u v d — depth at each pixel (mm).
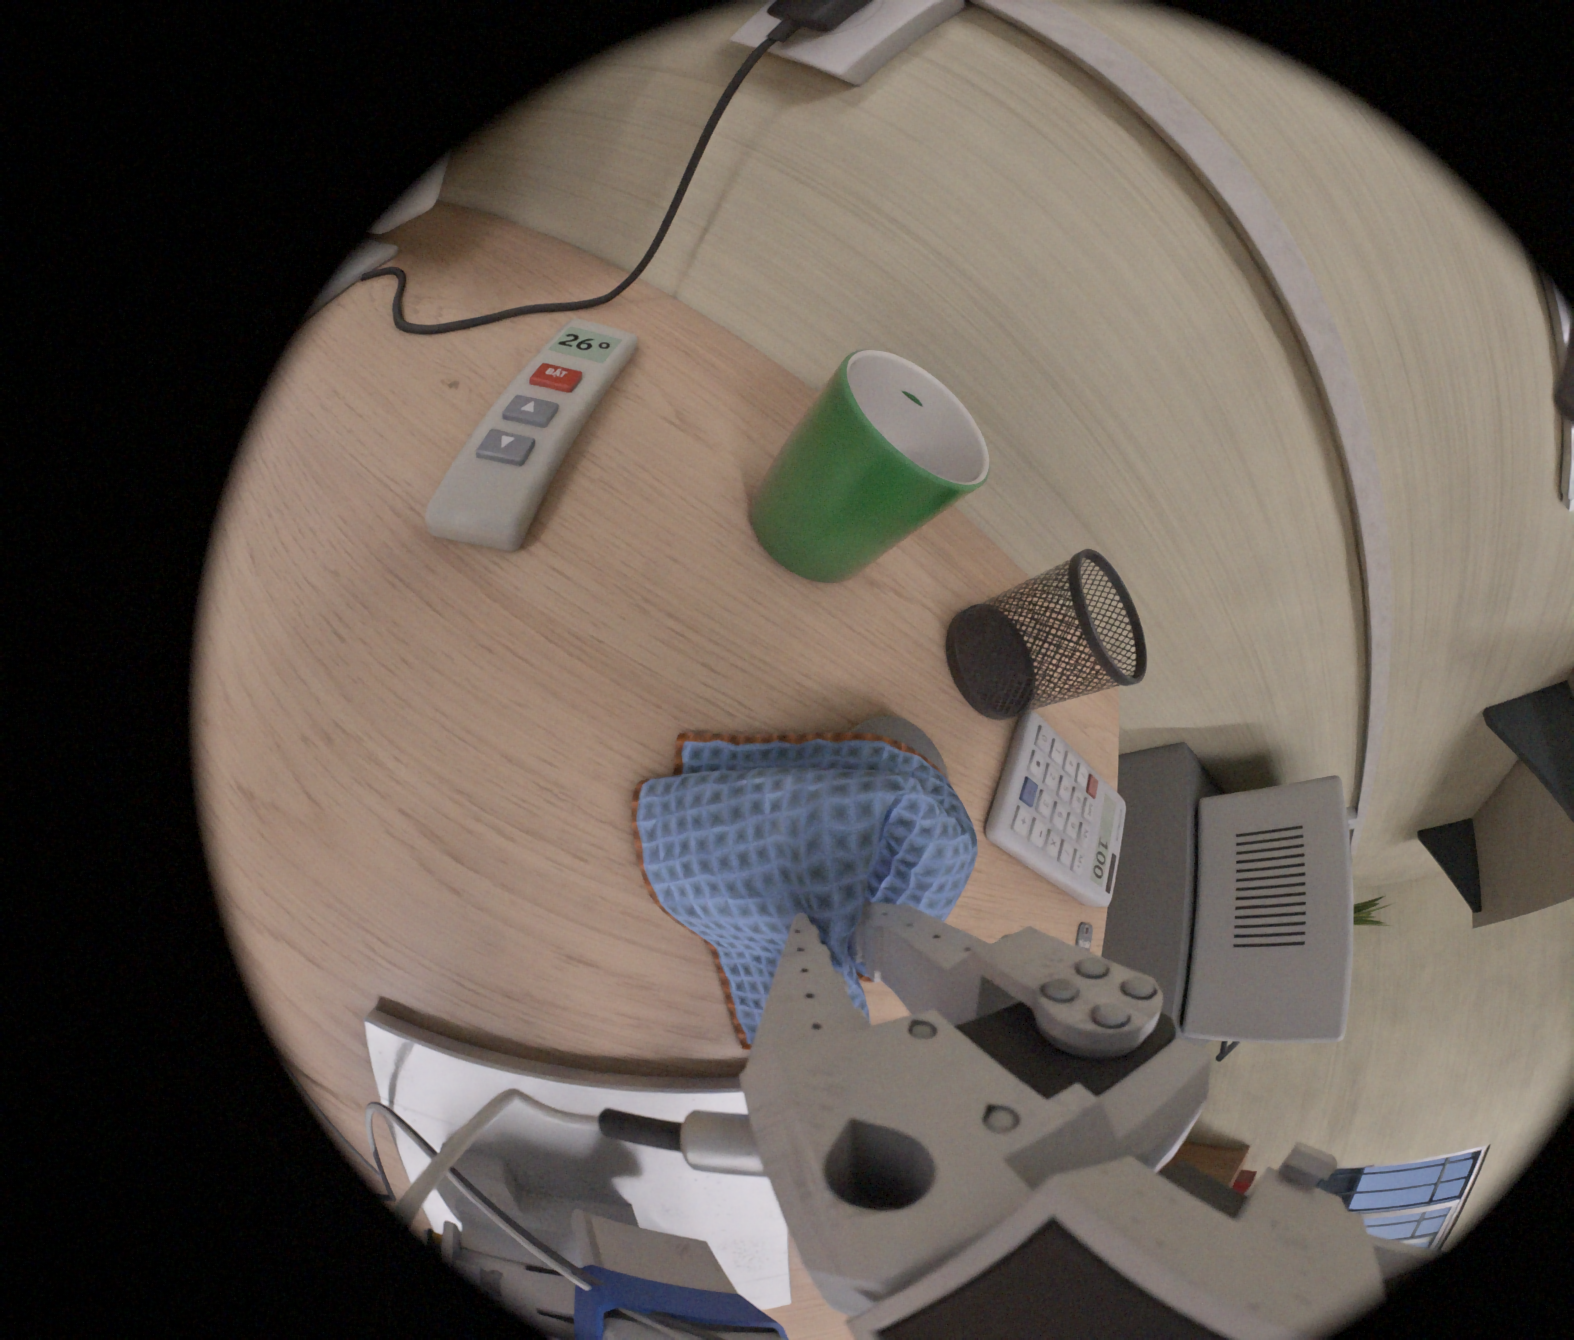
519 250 78
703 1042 121
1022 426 249
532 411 99
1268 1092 1116
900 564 258
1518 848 295
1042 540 332
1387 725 395
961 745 257
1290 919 359
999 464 279
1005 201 118
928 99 61
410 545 76
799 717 190
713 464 182
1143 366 189
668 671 153
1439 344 73
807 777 122
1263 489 231
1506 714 252
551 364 103
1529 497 92
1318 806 394
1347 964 280
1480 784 423
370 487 55
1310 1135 811
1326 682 374
